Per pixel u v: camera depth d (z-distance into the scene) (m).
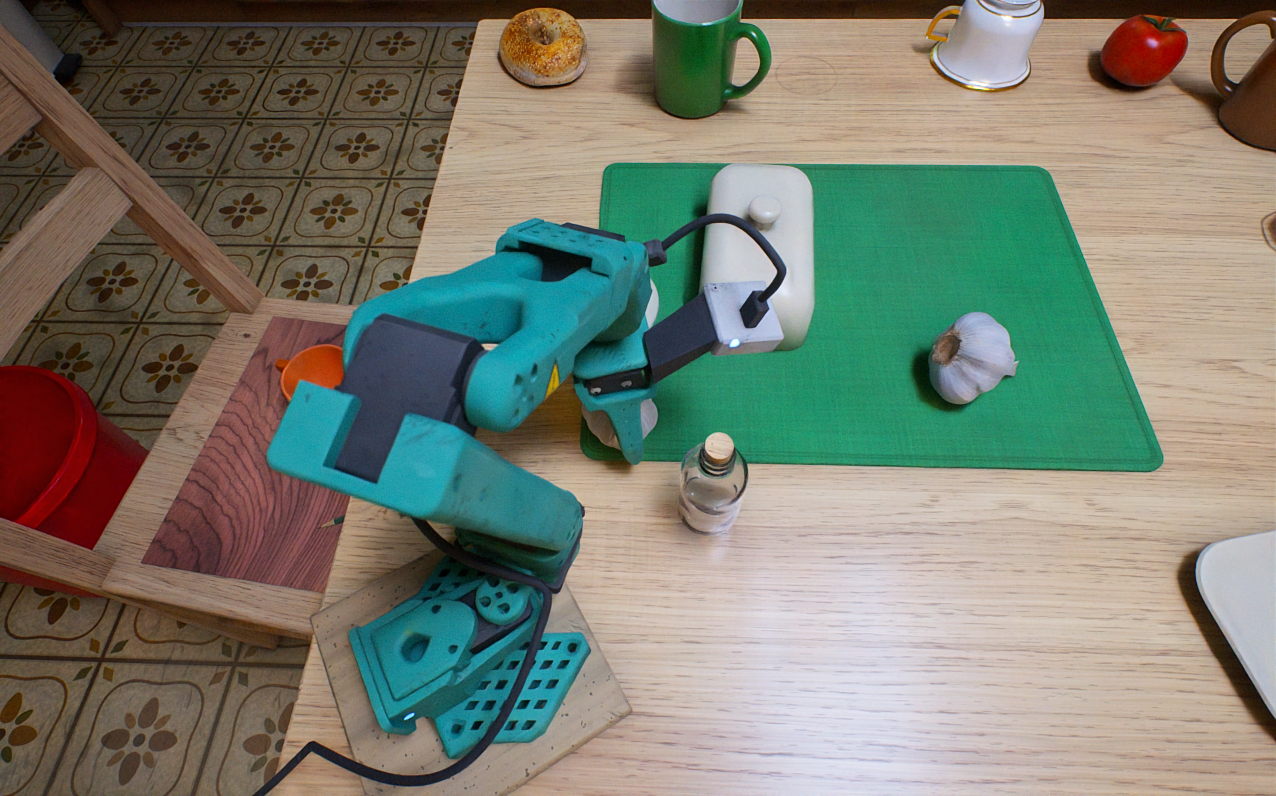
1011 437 0.454
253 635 1.028
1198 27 0.692
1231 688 0.375
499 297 0.233
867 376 0.481
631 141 0.619
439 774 0.303
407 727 0.313
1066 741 0.364
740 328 0.331
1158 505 0.431
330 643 0.376
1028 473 0.444
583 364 0.361
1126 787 0.352
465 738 0.335
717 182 0.513
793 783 0.356
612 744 0.367
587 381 0.370
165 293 1.498
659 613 0.402
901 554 0.418
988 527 0.425
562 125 0.632
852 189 0.577
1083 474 0.442
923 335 0.498
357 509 0.440
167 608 0.820
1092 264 0.533
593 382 0.366
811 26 0.706
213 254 0.822
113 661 1.100
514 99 0.654
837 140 0.614
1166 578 0.407
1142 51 0.606
